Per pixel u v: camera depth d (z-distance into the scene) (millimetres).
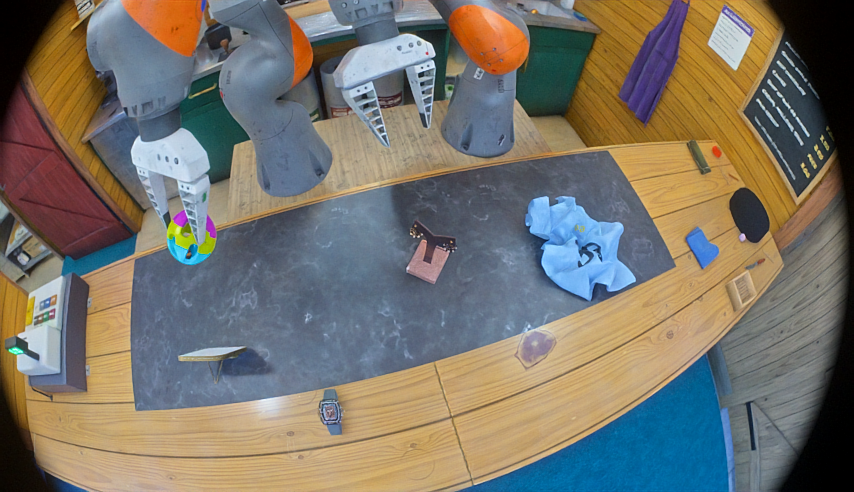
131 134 1366
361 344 666
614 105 1825
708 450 1217
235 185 941
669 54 1147
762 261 763
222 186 2037
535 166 894
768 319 994
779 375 848
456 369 648
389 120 1068
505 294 721
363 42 401
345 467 549
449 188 846
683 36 1020
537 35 1660
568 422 591
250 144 1023
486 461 560
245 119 673
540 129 2335
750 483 813
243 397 599
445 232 787
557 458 1334
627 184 886
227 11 452
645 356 649
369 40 395
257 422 578
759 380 1018
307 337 668
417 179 859
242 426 570
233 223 791
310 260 748
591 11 1605
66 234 1460
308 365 641
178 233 390
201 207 359
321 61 2077
